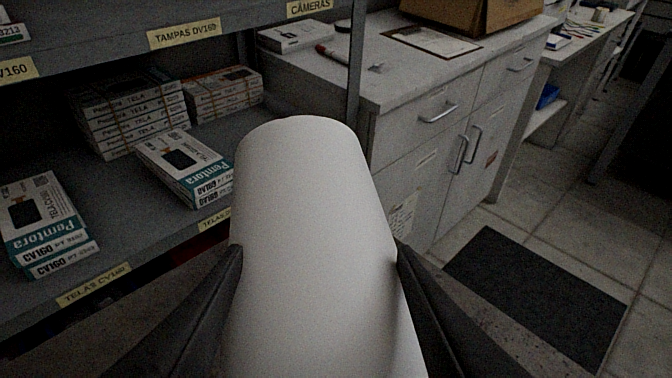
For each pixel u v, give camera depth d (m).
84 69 0.787
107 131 0.753
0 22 0.388
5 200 0.613
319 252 0.135
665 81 3.141
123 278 0.819
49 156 0.785
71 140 0.833
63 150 0.803
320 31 1.044
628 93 3.085
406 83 0.894
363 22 0.723
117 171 0.758
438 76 0.933
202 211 0.684
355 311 0.126
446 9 1.150
